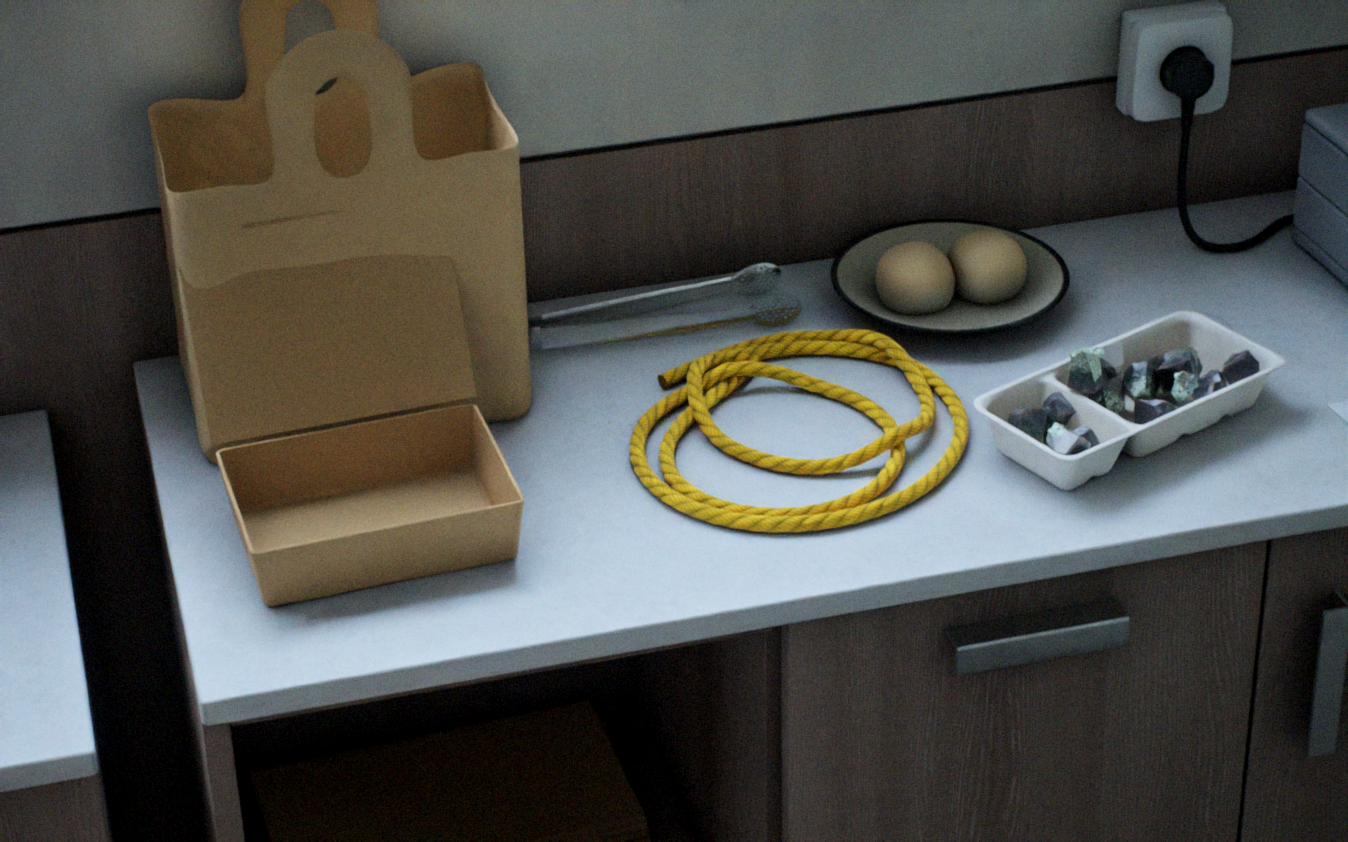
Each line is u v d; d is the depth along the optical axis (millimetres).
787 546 1914
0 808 1814
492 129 2050
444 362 1987
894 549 1907
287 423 1959
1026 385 2023
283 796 2283
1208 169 2331
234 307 1950
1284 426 2032
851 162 2239
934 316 2172
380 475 1990
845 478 1986
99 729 2323
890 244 2254
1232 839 2103
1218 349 2082
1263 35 2280
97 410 2175
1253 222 2309
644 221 2217
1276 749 2069
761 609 1855
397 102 1923
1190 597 1974
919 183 2265
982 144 2262
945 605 1920
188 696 2035
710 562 1899
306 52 1886
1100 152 2295
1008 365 2118
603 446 2032
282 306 1959
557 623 1842
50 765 1783
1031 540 1912
